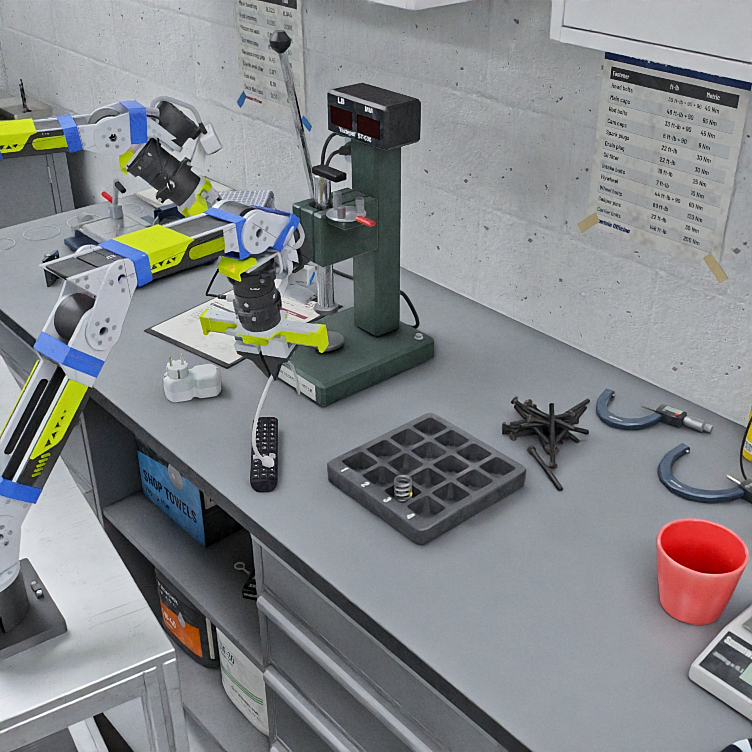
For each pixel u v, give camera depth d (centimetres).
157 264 116.2
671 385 171.3
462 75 184.0
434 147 196.3
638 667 117.8
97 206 248.0
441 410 166.4
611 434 160.1
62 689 111.0
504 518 141.9
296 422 163.5
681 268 161.6
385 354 173.7
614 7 117.3
